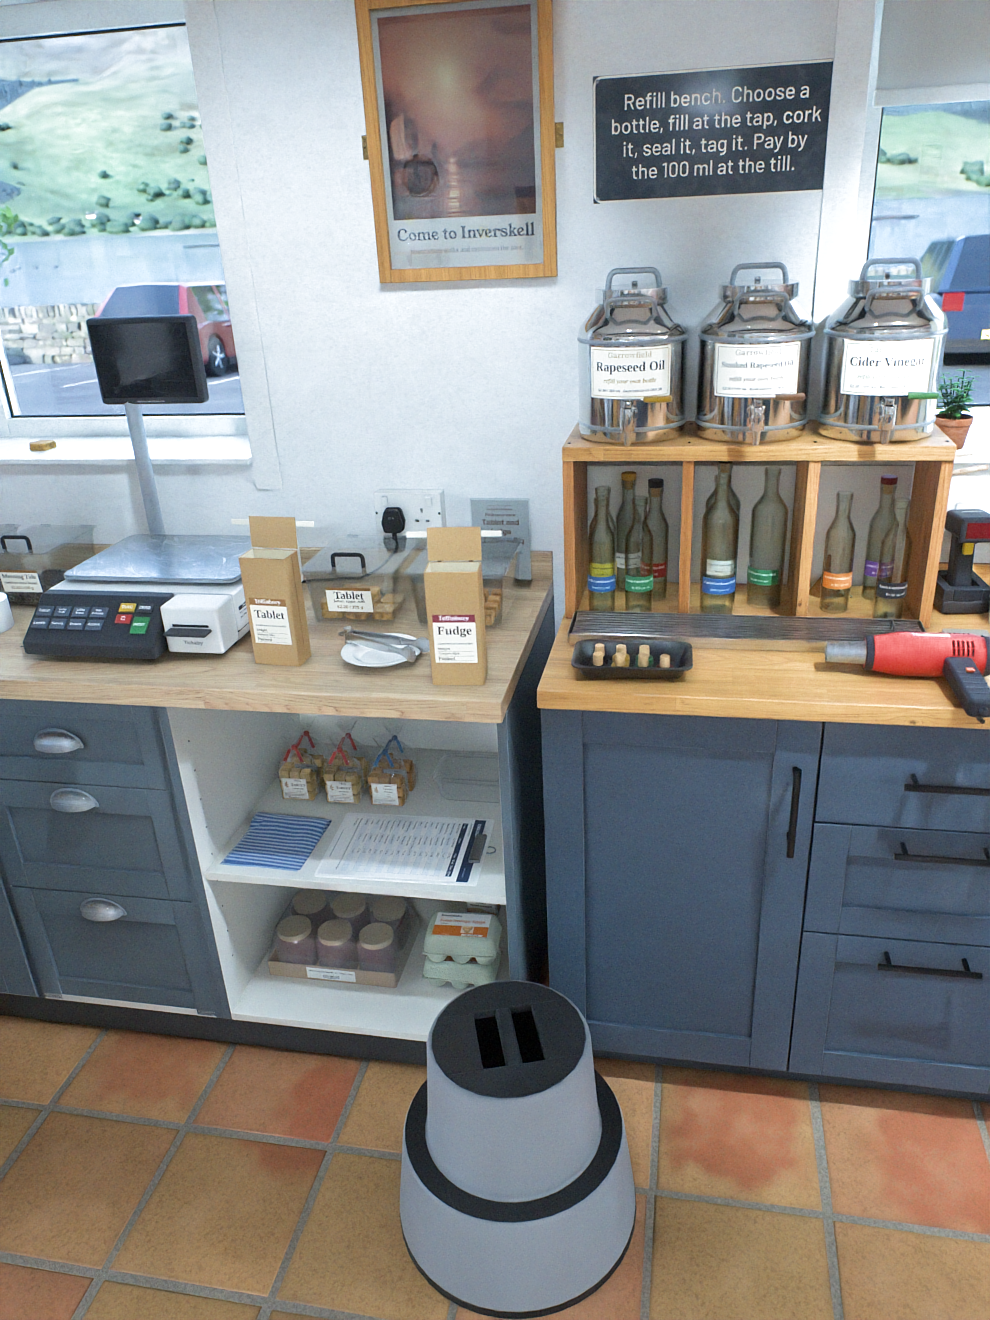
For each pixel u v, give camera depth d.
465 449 2.043
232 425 2.352
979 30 1.692
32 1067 2.123
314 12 1.758
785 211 1.750
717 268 1.810
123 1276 1.691
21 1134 1.966
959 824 1.613
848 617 1.846
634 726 1.650
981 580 1.849
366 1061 2.098
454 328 1.944
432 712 1.626
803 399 1.611
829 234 1.746
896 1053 1.845
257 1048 2.142
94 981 2.120
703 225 1.784
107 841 1.949
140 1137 1.946
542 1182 1.560
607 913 1.835
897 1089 1.960
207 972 2.040
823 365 1.717
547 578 2.108
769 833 1.688
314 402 2.062
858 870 1.695
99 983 2.117
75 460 2.196
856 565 1.974
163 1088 2.054
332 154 1.852
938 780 1.587
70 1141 1.945
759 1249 1.680
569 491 1.800
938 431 1.739
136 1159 1.901
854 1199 1.756
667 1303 1.605
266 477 2.146
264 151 1.872
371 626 1.915
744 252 1.790
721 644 1.735
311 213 1.904
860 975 1.786
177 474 2.191
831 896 1.717
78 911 2.037
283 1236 1.742
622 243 1.822
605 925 1.847
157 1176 1.867
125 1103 2.023
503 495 2.069
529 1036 1.794
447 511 2.108
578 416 1.971
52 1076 2.098
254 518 1.718
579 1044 1.587
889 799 1.618
